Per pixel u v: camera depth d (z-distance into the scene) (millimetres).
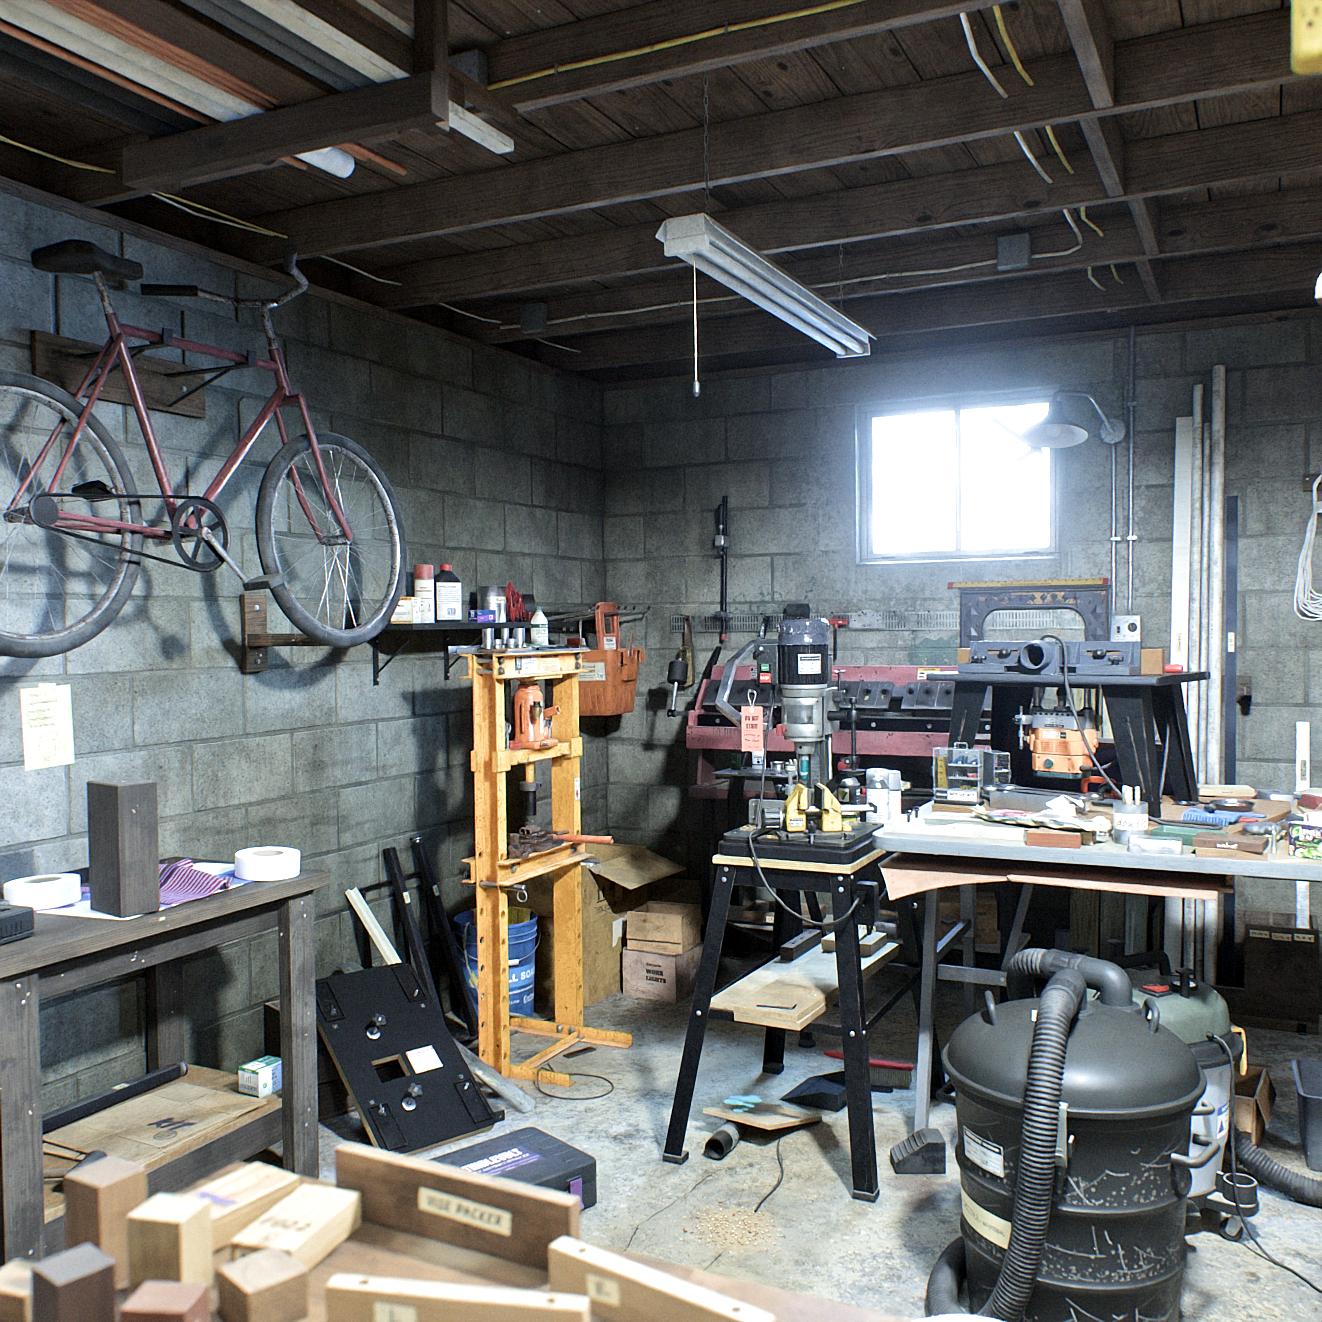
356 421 4167
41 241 3101
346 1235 1120
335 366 4073
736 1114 3452
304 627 3428
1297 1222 2955
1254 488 4533
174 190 2226
